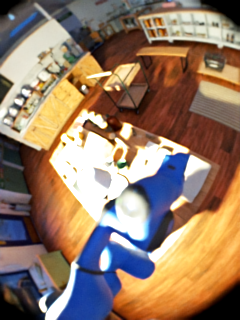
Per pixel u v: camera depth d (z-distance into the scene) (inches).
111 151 40.54
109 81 68.23
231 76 46.78
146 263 13.27
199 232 39.96
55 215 85.39
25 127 92.63
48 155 118.09
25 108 99.09
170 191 7.90
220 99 52.29
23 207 99.08
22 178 125.78
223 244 31.21
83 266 7.57
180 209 25.19
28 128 92.83
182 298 26.75
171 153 31.12
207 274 28.10
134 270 12.71
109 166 39.05
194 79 65.69
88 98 117.79
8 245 55.78
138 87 80.54
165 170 10.99
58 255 63.96
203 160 26.07
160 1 107.80
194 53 72.30
